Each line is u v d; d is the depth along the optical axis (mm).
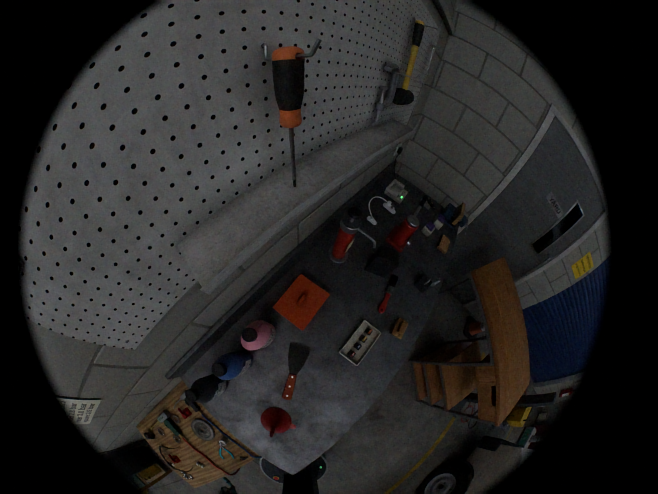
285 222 235
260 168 254
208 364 510
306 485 443
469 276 730
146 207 137
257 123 189
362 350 585
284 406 470
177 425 386
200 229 222
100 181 71
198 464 271
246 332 416
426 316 659
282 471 602
